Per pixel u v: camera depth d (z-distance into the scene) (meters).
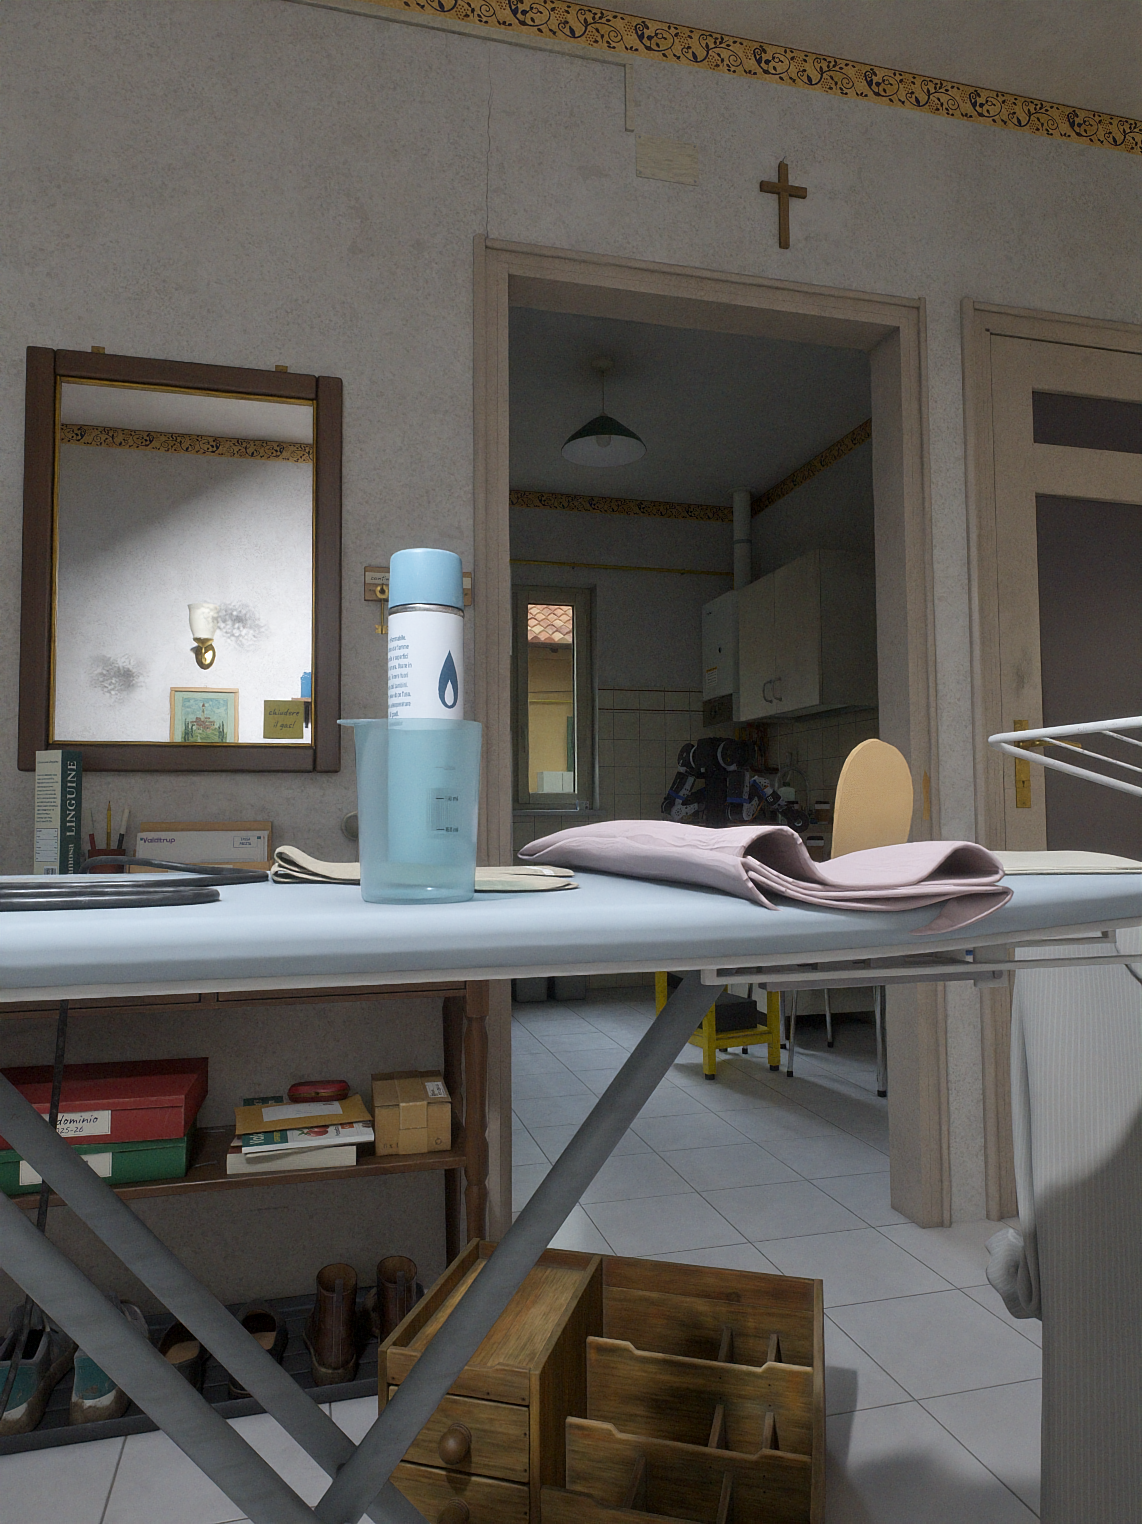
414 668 0.717
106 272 1.907
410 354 2.048
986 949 0.672
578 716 5.535
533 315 3.544
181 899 0.449
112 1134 1.548
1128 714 2.469
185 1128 1.582
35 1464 1.433
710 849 0.488
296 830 1.941
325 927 0.406
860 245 2.334
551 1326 1.395
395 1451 0.570
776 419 4.489
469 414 2.073
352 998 1.628
